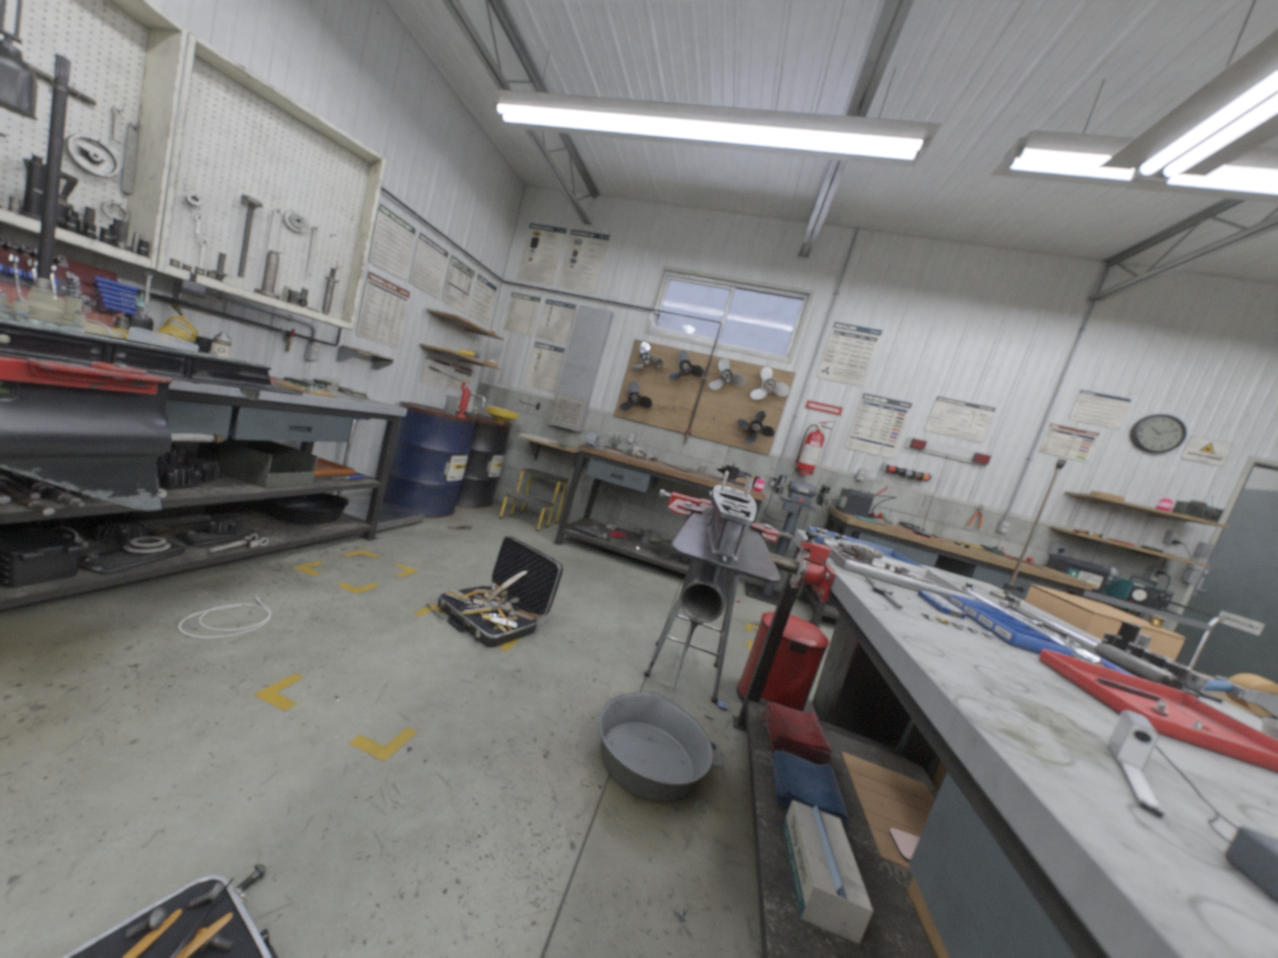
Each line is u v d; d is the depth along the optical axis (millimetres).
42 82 1447
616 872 1041
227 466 2009
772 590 3459
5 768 930
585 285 3995
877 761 1516
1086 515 3166
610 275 3942
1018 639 806
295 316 2479
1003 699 555
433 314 3483
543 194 4057
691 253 3755
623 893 998
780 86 2327
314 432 2067
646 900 996
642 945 907
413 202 2990
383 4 2423
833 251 3475
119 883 795
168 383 1227
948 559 3188
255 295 1966
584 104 2353
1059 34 1750
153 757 1032
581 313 3929
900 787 1407
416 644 1719
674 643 2288
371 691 1414
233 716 1194
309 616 1722
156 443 1214
